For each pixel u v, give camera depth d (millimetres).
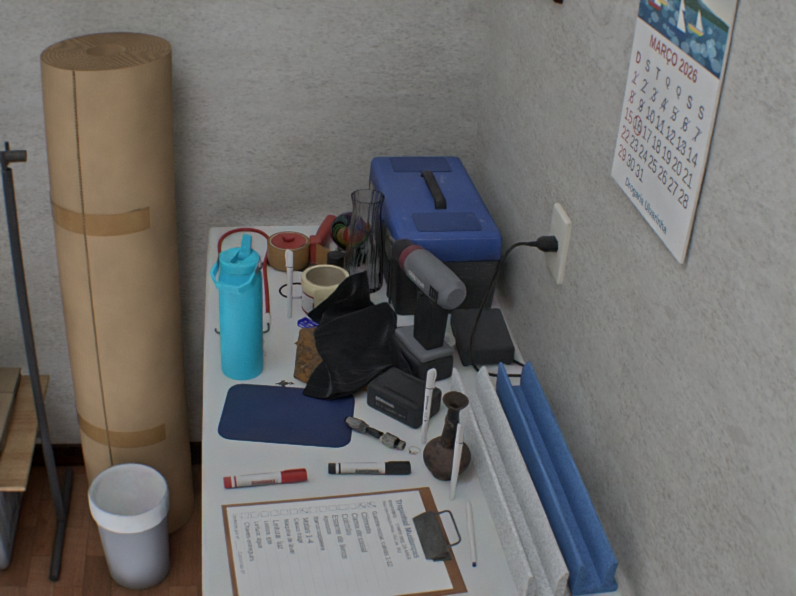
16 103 2087
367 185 2333
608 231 1499
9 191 1923
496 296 2169
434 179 2080
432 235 1905
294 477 1532
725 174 1115
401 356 1793
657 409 1327
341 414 1698
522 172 1947
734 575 1095
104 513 2109
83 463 2610
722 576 1125
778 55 977
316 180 2306
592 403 1583
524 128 1923
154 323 2119
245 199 2303
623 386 1450
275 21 2094
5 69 2042
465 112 2274
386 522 1474
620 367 1461
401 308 1974
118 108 1835
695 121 1168
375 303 2021
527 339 1942
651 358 1346
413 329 1794
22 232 2251
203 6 2050
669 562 1280
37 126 2124
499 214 2128
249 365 1749
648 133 1310
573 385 1675
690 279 1219
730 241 1110
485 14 2156
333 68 2171
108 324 2070
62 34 2026
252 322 1708
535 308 1885
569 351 1693
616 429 1479
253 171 2270
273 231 2261
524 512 1482
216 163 2245
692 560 1209
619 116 1435
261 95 2178
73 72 1781
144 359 2142
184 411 2337
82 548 2350
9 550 2280
